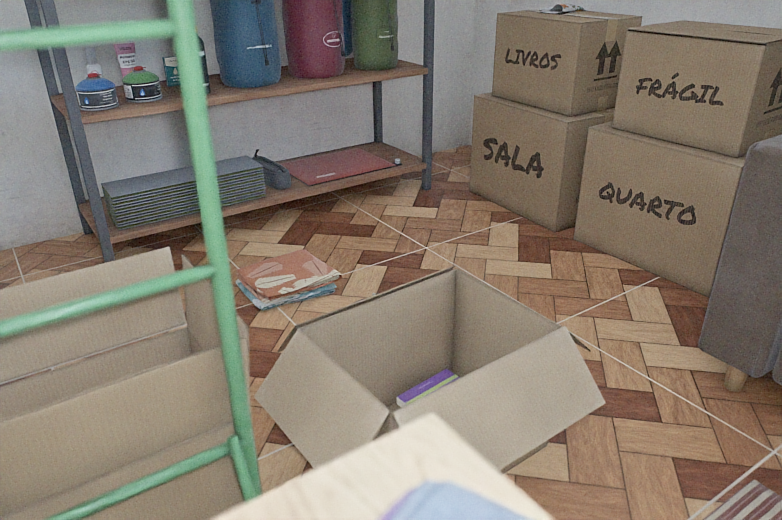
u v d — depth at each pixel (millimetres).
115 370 1120
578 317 1733
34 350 1034
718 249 1752
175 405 848
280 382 1132
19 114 2039
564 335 1145
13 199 2121
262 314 1767
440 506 449
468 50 2981
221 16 2027
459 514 442
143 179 2084
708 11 2037
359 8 2286
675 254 1868
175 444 887
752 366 1329
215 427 916
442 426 557
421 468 513
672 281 1901
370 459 523
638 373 1507
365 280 1937
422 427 556
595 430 1334
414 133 2984
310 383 1085
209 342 1059
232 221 2360
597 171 2017
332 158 2612
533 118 2184
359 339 1273
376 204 2495
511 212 2406
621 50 2125
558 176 2150
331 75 2260
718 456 1263
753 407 1394
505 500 483
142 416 825
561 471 1233
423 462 519
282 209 2460
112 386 772
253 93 2043
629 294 1842
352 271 1991
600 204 2043
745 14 1947
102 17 2070
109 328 1094
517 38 2220
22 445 742
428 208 2452
